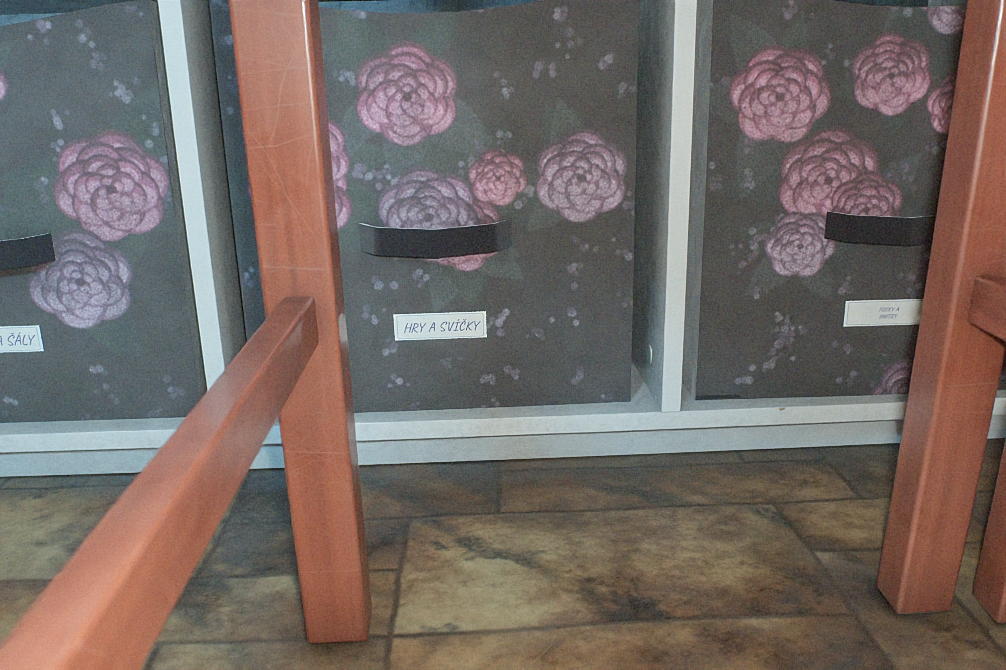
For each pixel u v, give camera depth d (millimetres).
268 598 535
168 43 591
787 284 685
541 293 681
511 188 654
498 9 617
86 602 171
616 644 485
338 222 656
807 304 690
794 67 635
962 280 426
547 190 657
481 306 682
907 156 656
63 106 624
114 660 175
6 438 674
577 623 505
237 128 633
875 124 648
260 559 580
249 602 532
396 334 683
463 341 690
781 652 474
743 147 652
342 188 648
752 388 713
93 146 634
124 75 620
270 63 375
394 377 696
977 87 400
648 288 727
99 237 654
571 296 684
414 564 571
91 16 608
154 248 660
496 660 474
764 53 632
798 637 486
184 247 673
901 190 663
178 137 610
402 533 610
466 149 643
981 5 394
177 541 215
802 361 706
